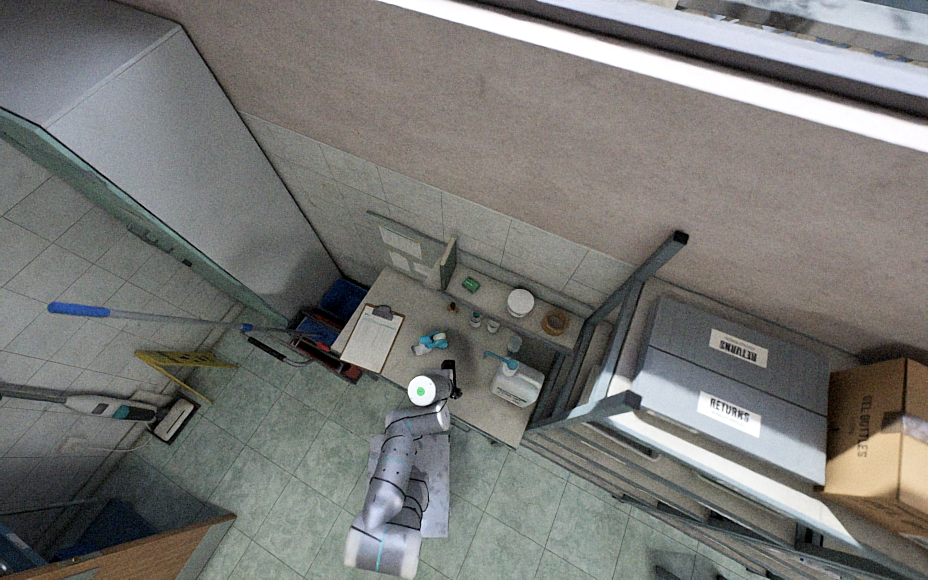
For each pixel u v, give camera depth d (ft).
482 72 2.360
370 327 5.710
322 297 7.831
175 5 3.248
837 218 2.066
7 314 4.940
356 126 3.467
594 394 2.797
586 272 3.668
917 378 2.257
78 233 5.283
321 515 7.070
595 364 4.040
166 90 3.509
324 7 2.519
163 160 3.752
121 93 3.204
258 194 5.064
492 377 5.339
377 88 2.922
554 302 4.407
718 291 3.008
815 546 3.117
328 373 8.265
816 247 2.273
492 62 2.269
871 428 2.298
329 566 6.716
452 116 2.793
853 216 2.016
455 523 6.955
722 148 2.045
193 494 7.283
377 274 7.035
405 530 2.848
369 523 2.837
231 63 3.575
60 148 2.998
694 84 1.864
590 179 2.669
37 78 3.080
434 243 4.616
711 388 2.641
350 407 7.931
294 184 5.309
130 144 3.428
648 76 1.919
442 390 3.906
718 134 1.994
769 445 2.469
